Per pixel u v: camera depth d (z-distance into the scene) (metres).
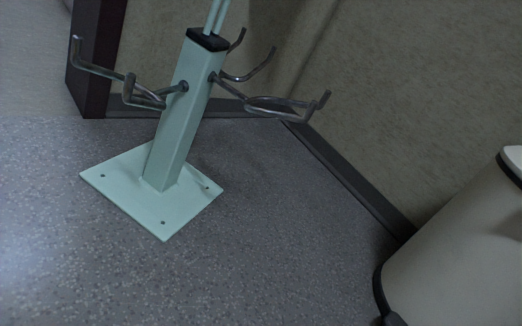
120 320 0.429
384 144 0.874
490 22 0.685
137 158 0.666
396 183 0.861
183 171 0.696
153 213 0.577
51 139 0.613
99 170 0.599
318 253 0.693
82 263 0.464
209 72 0.493
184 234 0.580
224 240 0.609
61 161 0.585
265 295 0.556
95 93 0.671
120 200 0.568
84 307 0.423
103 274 0.465
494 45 0.684
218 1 0.441
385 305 0.631
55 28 0.934
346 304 0.619
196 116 0.547
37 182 0.531
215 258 0.569
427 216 0.813
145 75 0.725
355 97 0.921
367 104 0.897
